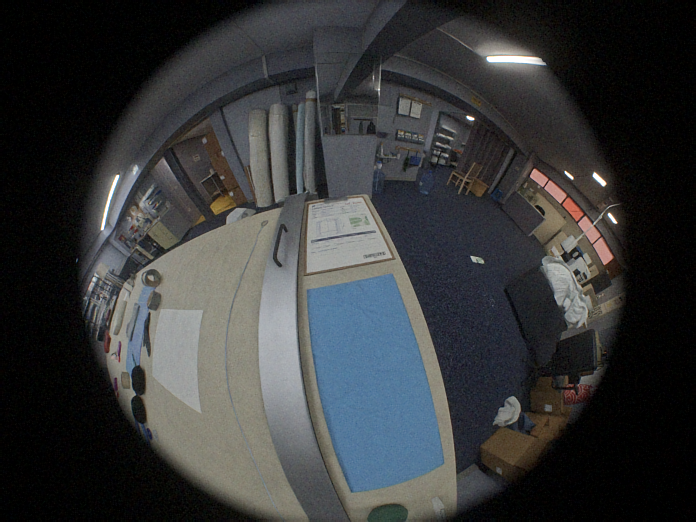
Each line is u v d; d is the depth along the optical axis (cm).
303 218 39.7
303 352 19.2
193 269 28.3
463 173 225.1
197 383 9.8
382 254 30.7
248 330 20.4
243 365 16.1
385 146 186.2
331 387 15.6
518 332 68.5
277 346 17.7
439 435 7.9
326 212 40.5
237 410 9.8
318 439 9.4
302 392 13.7
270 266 26.9
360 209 41.2
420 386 15.0
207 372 12.6
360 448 8.3
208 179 224.2
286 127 116.8
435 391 14.0
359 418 12.3
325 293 25.4
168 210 109.7
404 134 163.8
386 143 181.2
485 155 184.3
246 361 16.7
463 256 132.0
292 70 44.3
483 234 159.1
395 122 146.3
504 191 242.8
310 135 115.4
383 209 179.9
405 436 9.3
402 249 137.2
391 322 22.1
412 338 20.3
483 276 114.9
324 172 215.2
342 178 160.2
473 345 75.5
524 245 152.1
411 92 95.4
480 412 35.5
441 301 102.8
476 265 124.1
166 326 14.4
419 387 14.9
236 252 32.3
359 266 29.3
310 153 134.4
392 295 25.1
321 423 11.6
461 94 62.1
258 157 130.9
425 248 138.3
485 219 187.8
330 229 35.7
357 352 19.2
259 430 8.4
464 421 35.7
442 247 139.7
